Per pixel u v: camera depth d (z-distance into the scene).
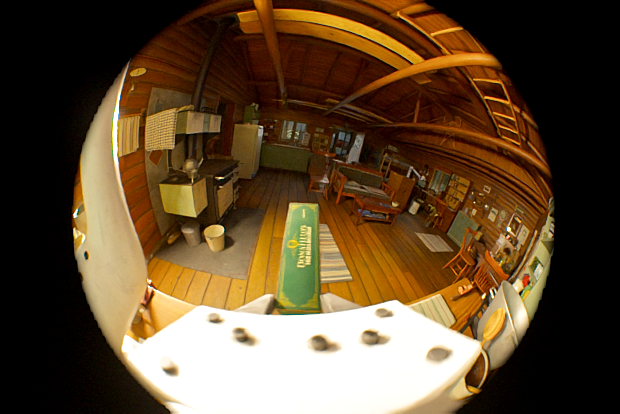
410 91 2.156
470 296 0.358
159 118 0.533
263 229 1.973
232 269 1.281
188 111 0.833
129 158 0.481
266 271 1.387
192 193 1.002
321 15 0.309
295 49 1.611
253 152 3.244
